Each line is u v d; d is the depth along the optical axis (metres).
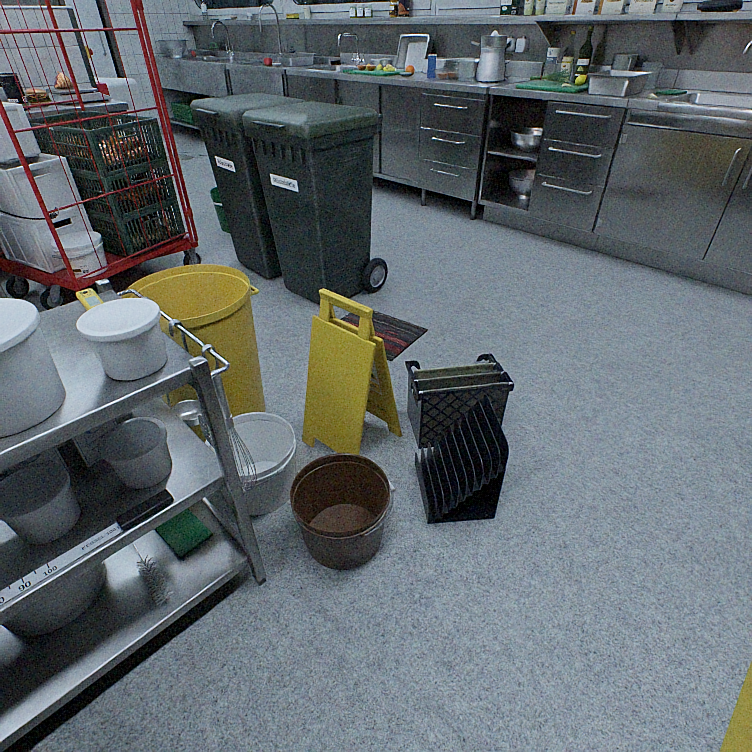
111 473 1.073
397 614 1.251
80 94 2.881
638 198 2.740
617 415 1.868
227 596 1.295
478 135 3.288
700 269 2.776
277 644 1.194
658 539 1.423
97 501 1.011
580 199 2.976
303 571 1.351
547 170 3.045
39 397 0.750
